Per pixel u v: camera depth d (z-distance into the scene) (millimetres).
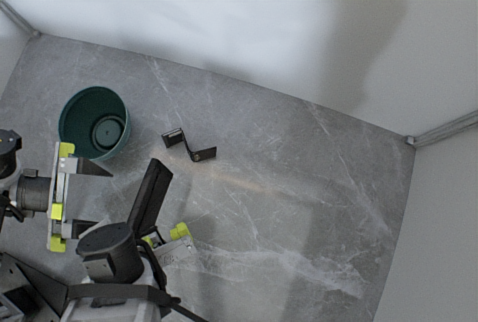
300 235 635
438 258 464
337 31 407
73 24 626
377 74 474
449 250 441
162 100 684
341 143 669
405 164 661
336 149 666
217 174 657
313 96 650
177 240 368
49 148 666
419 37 345
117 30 610
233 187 652
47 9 574
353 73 501
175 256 373
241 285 618
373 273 620
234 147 666
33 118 679
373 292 613
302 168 659
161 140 669
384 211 643
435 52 358
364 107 611
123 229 273
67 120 593
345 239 633
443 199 506
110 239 256
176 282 618
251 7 419
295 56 516
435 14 294
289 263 626
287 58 532
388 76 466
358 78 511
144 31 586
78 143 620
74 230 412
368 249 629
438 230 493
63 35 704
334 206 646
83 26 626
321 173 657
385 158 663
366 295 612
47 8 569
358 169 659
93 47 709
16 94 690
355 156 664
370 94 549
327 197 649
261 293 615
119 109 647
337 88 576
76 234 413
